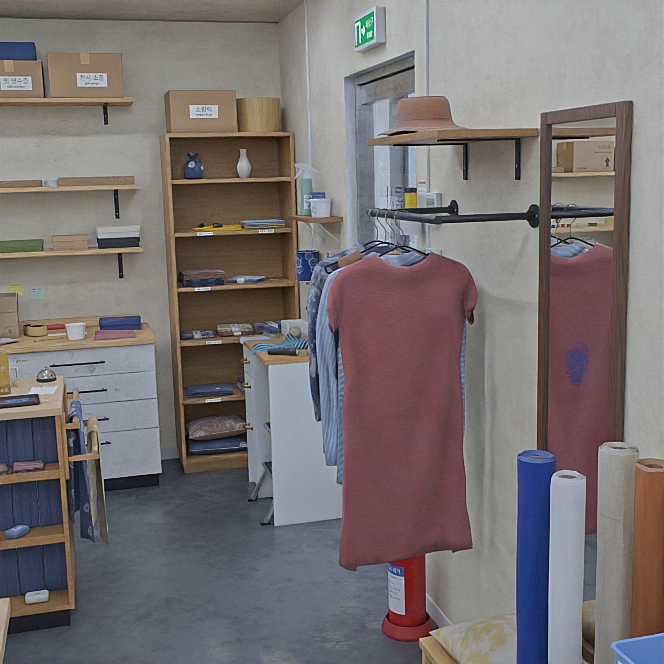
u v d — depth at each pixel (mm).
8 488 3642
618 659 1640
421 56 3350
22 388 3830
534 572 1998
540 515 1974
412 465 2901
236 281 5501
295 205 5402
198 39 5461
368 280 2759
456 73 3057
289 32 5309
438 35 3183
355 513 2854
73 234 5369
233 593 3904
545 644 2029
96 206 5450
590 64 2269
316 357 3013
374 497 2870
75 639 3548
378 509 2882
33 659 3409
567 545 1855
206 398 5465
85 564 4238
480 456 3082
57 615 3641
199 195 5581
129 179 5220
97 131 5387
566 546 1857
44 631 3618
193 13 5209
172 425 5776
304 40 4986
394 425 2860
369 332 2782
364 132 4342
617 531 2037
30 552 3704
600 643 2102
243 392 5592
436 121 2816
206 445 5521
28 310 5437
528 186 2623
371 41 3748
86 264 5486
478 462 3102
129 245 5317
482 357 3011
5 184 5053
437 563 3550
